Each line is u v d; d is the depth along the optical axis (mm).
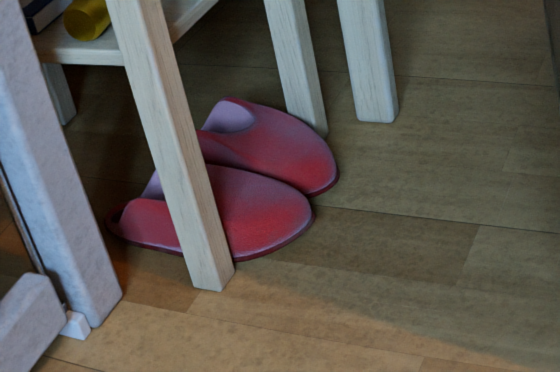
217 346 603
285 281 644
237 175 692
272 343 596
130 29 534
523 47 855
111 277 641
